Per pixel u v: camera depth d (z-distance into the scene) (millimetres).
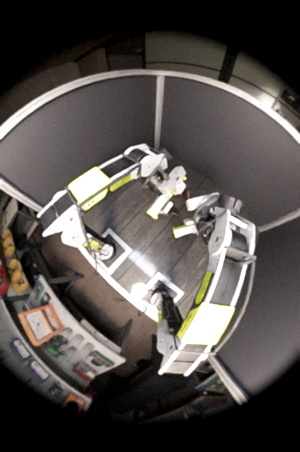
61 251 1480
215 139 478
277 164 279
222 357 214
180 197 384
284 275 254
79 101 209
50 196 438
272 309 209
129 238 653
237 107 226
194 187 754
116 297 1315
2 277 353
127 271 600
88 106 255
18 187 252
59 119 217
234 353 190
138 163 221
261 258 495
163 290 512
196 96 304
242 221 194
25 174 253
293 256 246
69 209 180
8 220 736
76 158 428
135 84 268
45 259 1430
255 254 578
